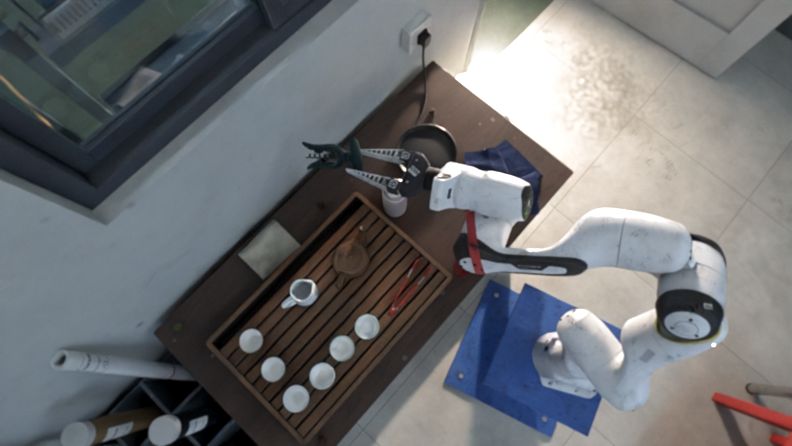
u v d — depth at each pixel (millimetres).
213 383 1230
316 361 1200
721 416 1821
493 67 2215
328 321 1266
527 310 1480
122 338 1220
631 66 2224
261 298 1276
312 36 975
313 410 1207
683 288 818
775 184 2075
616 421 1812
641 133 2133
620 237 841
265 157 1151
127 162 856
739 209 2042
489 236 940
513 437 1794
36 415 1147
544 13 2296
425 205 1363
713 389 1847
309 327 1222
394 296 1245
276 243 1315
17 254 745
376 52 1226
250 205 1268
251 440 1741
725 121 2153
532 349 1449
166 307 1297
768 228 2021
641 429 1806
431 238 1338
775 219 2032
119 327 1167
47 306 893
